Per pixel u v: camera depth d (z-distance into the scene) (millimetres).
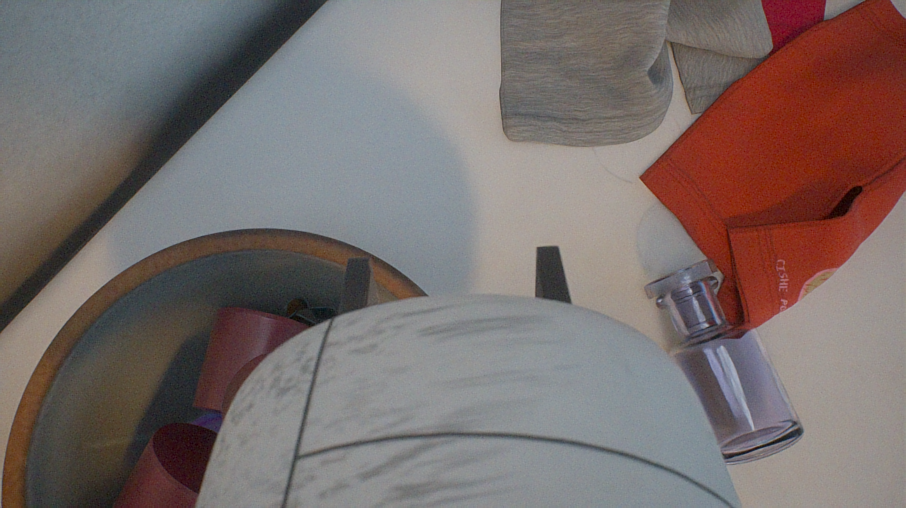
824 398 373
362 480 69
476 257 385
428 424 73
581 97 405
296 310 302
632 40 395
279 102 403
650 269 387
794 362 377
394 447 71
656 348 93
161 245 381
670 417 80
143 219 384
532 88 407
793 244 374
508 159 399
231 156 394
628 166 400
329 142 398
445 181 395
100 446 292
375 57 411
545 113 398
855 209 363
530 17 418
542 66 411
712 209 392
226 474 80
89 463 286
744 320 367
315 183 392
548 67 411
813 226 369
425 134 401
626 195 396
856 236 362
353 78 408
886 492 362
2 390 360
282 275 300
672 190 391
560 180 397
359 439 73
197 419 321
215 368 282
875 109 388
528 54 412
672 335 378
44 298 374
